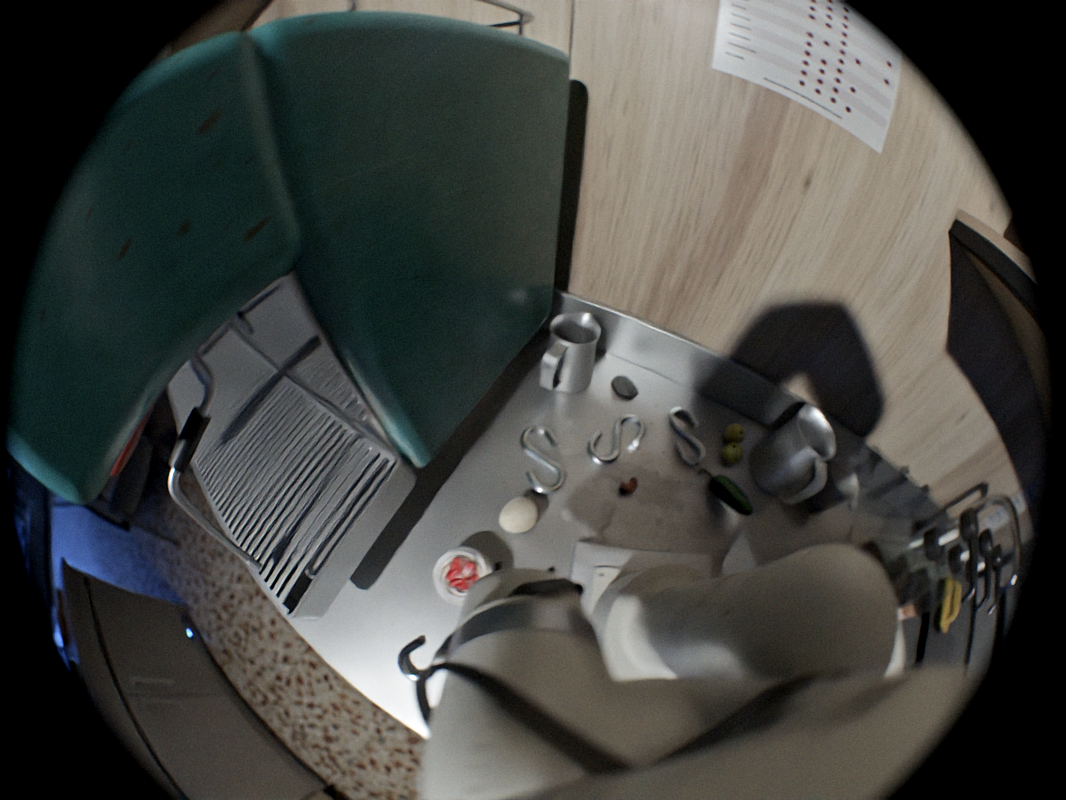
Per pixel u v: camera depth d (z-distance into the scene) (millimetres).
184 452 105
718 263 323
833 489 314
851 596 56
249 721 491
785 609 76
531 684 75
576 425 442
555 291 482
